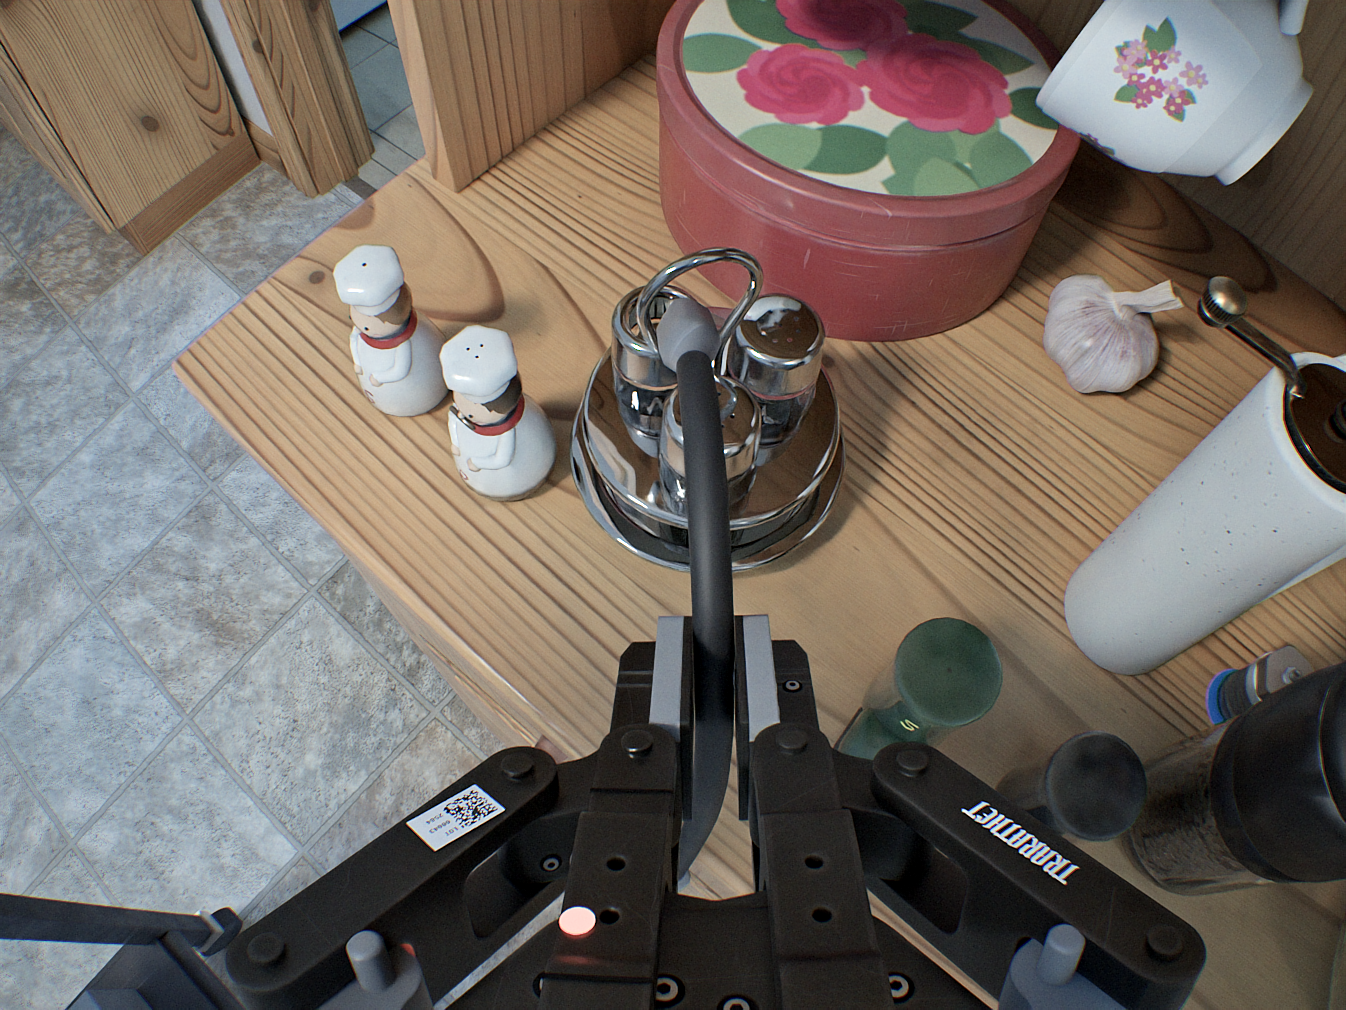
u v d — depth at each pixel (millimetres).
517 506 381
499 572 369
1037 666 353
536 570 369
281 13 1259
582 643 357
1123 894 110
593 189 458
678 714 154
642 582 368
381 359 368
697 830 232
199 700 1194
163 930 868
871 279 376
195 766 1154
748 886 318
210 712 1188
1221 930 305
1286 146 400
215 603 1257
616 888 112
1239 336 222
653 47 505
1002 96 374
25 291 1514
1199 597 278
